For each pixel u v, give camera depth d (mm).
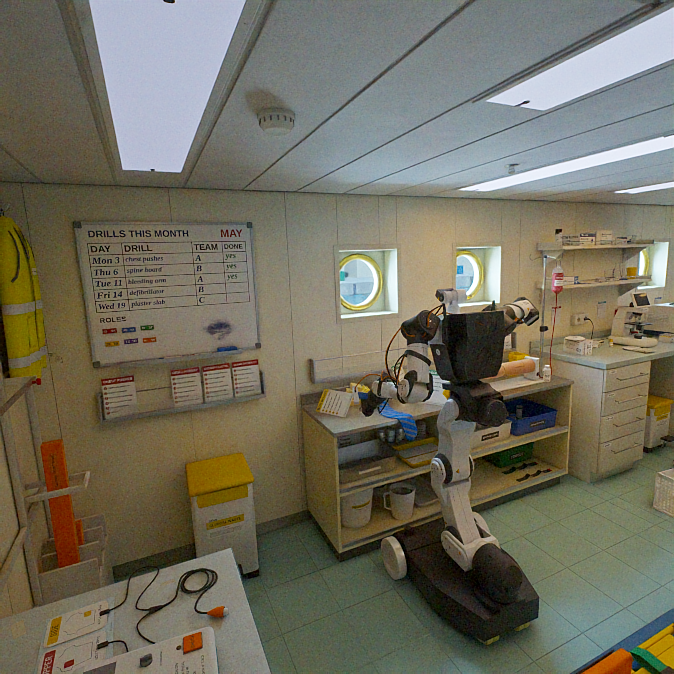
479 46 827
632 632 1817
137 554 2290
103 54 793
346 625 1909
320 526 2488
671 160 1940
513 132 1406
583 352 3017
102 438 2138
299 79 940
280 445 2556
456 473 1996
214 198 2204
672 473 2719
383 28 748
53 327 1984
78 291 2006
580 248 3114
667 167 2100
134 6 653
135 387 2170
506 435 2779
